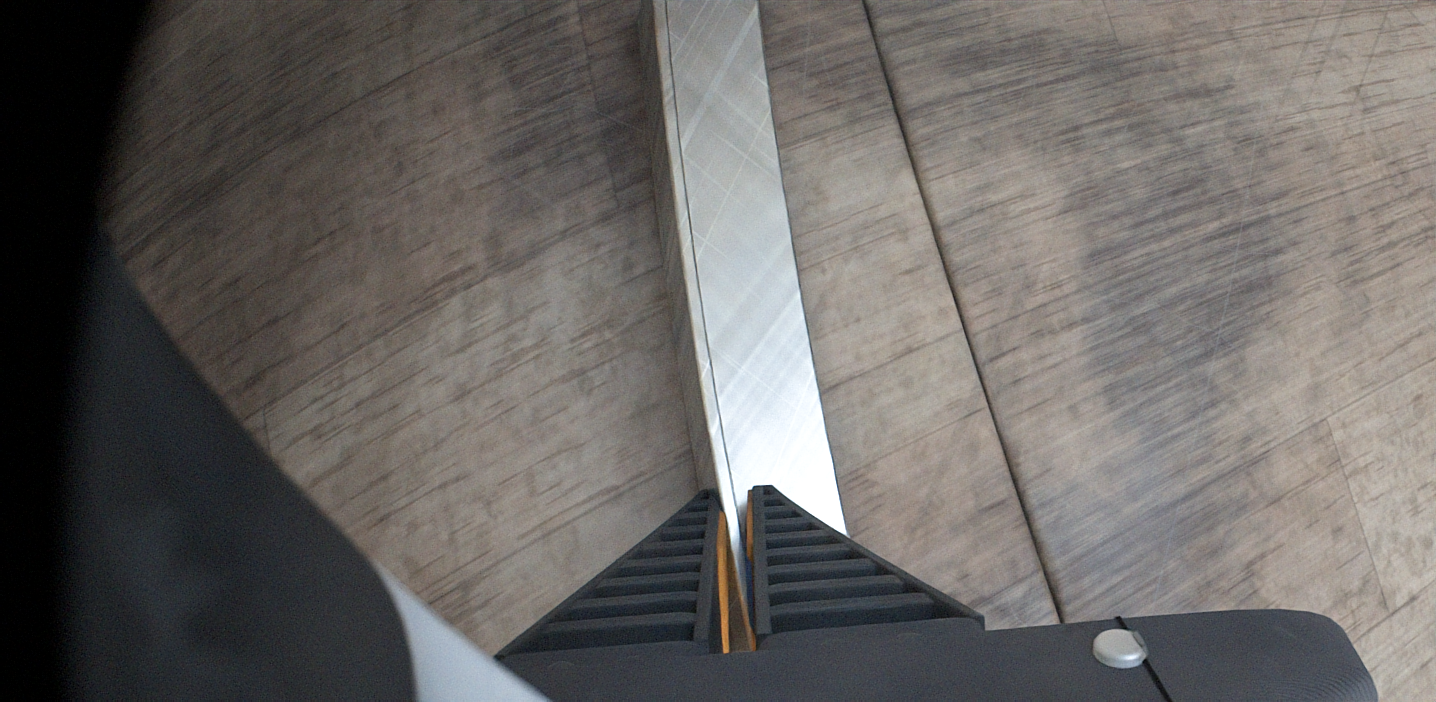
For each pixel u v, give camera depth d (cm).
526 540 17.2
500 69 17.3
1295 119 29.0
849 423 21.1
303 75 14.5
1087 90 25.3
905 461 21.7
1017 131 24.1
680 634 12.6
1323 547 27.5
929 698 10.1
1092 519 24.0
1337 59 30.4
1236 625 12.2
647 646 11.6
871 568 15.1
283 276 14.3
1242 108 28.0
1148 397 25.2
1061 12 25.2
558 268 17.9
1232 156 27.6
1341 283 29.1
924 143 22.8
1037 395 23.6
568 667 9.5
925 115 22.8
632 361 18.7
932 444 22.1
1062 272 24.3
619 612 12.9
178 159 12.5
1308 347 28.1
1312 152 29.2
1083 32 25.5
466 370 16.7
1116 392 24.7
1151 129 26.2
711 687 9.6
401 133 16.0
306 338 14.6
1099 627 11.7
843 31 21.9
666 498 18.8
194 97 12.7
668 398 19.1
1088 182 25.0
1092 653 11.2
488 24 17.2
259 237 13.9
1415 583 29.1
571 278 18.1
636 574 14.3
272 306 14.1
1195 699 10.7
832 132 21.6
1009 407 23.2
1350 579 27.9
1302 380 27.8
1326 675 11.7
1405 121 31.6
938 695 10.1
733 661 10.1
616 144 18.8
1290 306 27.9
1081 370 24.3
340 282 15.1
